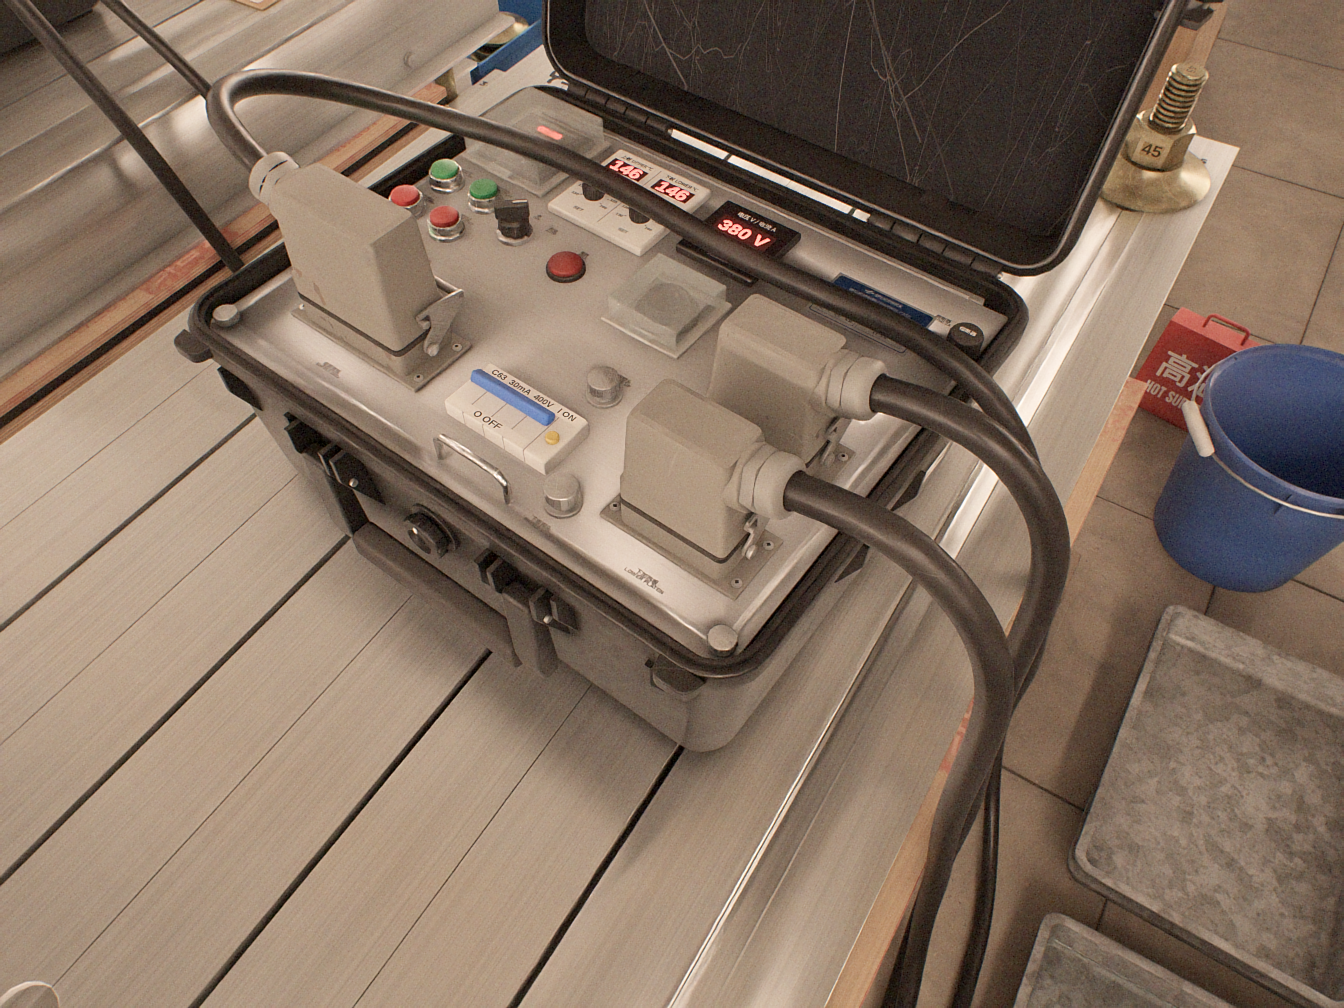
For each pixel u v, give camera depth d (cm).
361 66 146.5
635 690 65.5
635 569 59.1
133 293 126.0
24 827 67.1
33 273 117.4
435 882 64.9
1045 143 70.5
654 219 75.1
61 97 120.4
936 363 65.8
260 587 78.5
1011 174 73.2
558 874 65.2
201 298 71.4
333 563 79.9
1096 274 101.1
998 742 56.4
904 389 53.6
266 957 62.2
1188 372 156.4
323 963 62.0
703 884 64.8
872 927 80.2
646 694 64.5
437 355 69.4
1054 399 90.7
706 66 83.9
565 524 61.1
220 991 61.0
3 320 116.8
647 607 57.5
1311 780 123.2
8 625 77.2
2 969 61.8
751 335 56.5
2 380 116.6
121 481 85.0
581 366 69.3
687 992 60.9
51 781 69.0
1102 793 117.1
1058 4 65.4
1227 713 128.5
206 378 92.3
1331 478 141.6
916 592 78.2
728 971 61.6
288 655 74.9
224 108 66.9
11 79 122.7
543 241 77.5
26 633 76.1
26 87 121.7
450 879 65.0
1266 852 117.8
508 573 61.7
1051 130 69.8
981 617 48.4
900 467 62.0
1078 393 91.1
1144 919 114.8
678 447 51.9
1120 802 121.3
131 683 73.5
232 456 86.6
